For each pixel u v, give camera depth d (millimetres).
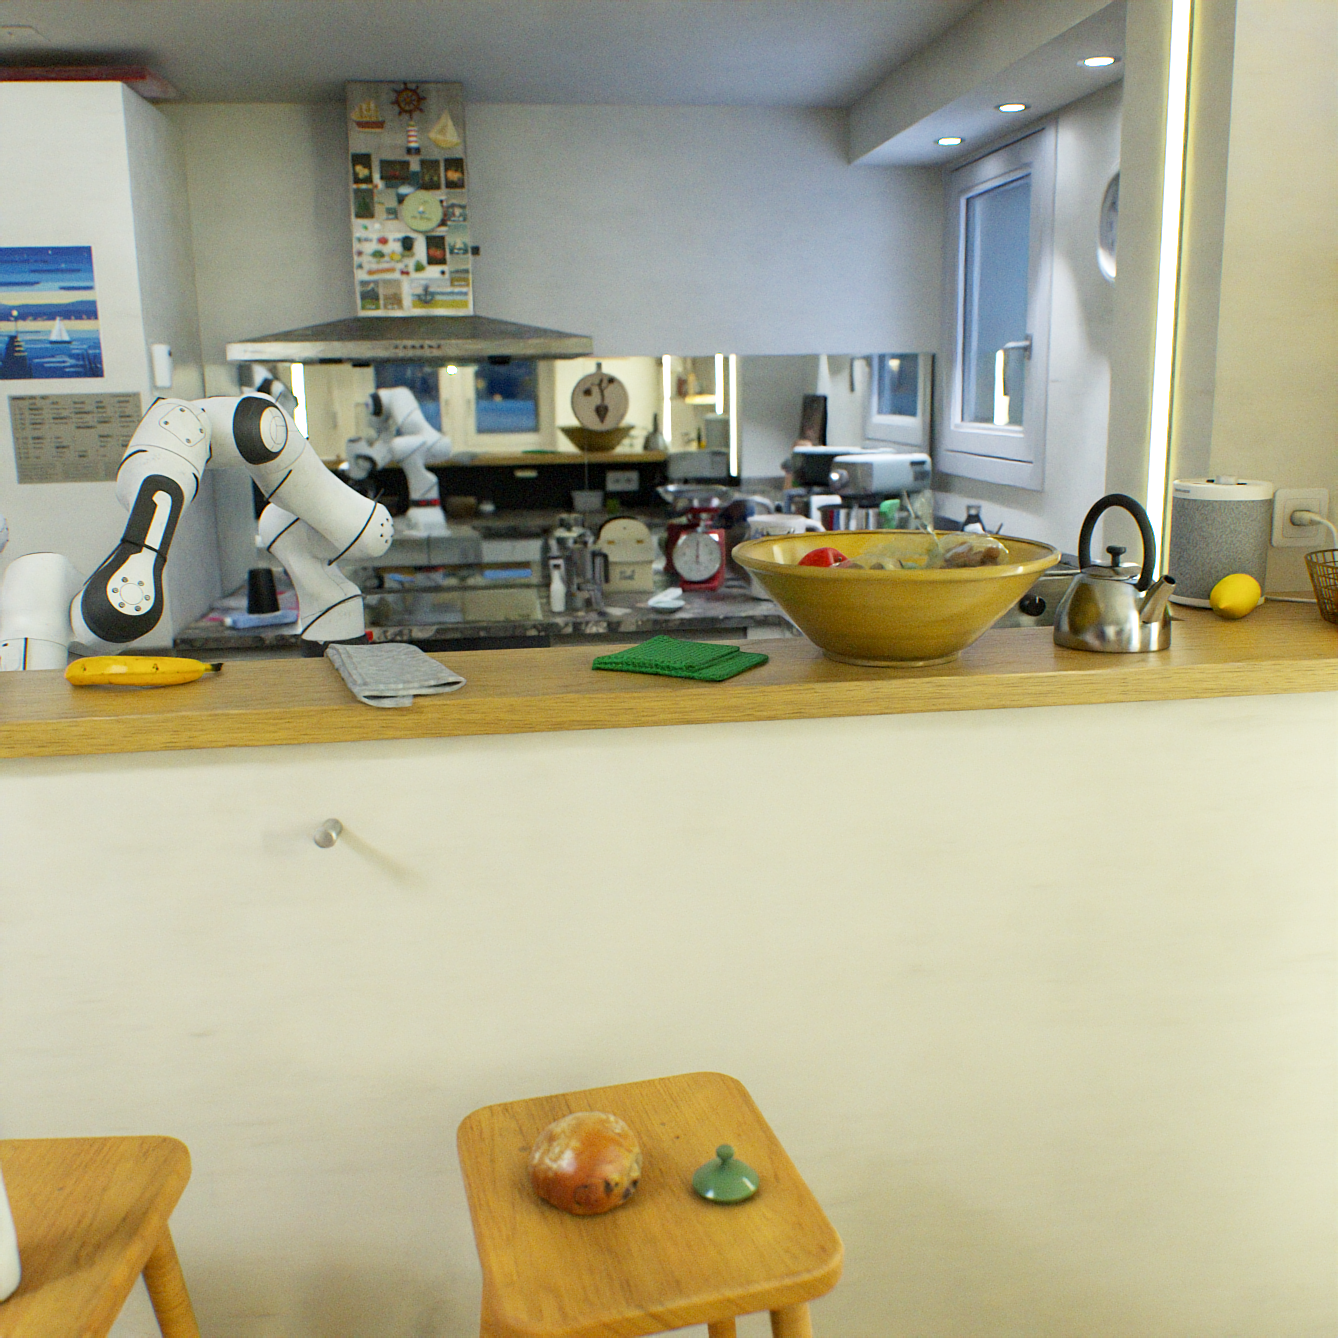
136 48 2904
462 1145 1242
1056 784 1497
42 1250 1091
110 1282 1051
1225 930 1568
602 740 1415
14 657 1668
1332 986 1606
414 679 1401
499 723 1370
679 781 1436
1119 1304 1665
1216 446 1896
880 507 3780
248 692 1409
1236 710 1508
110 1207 1149
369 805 1396
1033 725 1478
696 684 1411
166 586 3159
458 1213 1512
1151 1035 1585
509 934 1447
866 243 3798
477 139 3598
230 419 1961
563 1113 1293
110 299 3006
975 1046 1556
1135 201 2080
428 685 1391
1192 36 1882
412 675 1420
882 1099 1554
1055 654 1531
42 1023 1398
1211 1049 1601
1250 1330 1703
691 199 3707
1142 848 1530
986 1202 1604
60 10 2594
